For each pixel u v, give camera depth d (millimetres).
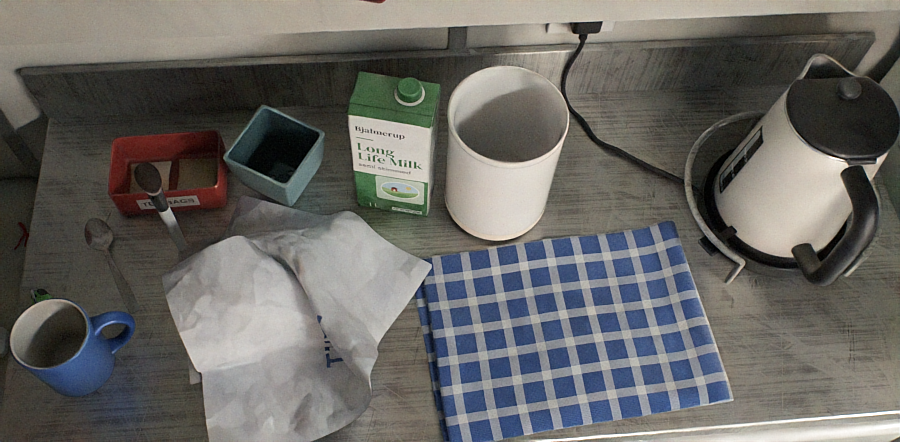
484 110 981
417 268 996
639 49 1069
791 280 1017
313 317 923
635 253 1021
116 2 816
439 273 998
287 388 927
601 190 1069
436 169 1075
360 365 865
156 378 932
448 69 1072
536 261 1010
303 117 1107
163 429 905
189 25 852
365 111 880
